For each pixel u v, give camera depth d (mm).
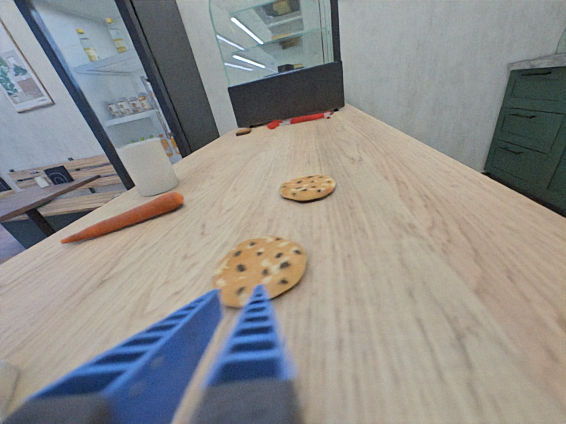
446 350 115
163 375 68
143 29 1163
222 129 1940
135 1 1127
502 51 1467
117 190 2340
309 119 898
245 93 1018
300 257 183
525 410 91
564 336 111
